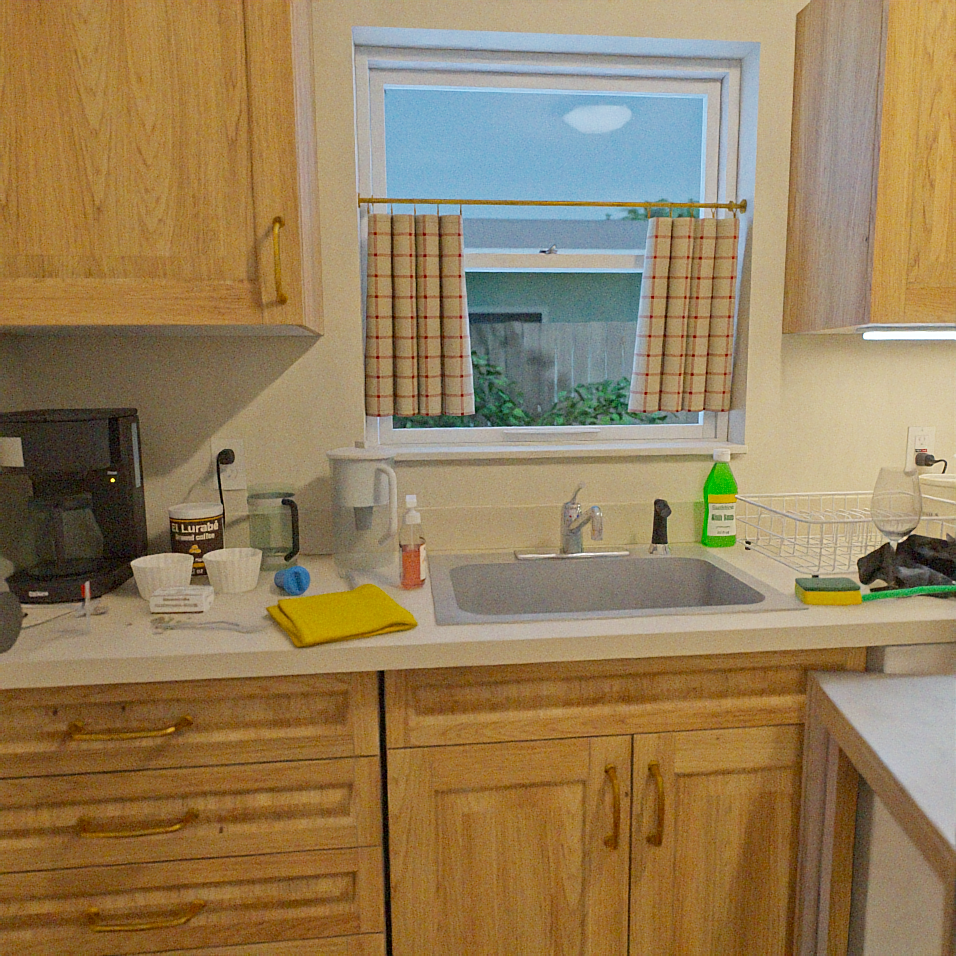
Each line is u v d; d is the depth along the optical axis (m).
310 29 1.505
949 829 0.761
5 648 1.089
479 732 1.180
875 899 1.276
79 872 1.141
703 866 1.256
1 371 1.502
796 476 1.796
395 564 1.585
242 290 1.288
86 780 1.123
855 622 1.187
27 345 1.572
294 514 1.487
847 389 1.779
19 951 1.148
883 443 1.808
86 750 1.117
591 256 1.776
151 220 1.259
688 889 1.263
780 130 1.679
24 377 1.580
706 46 1.667
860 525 1.666
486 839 1.207
